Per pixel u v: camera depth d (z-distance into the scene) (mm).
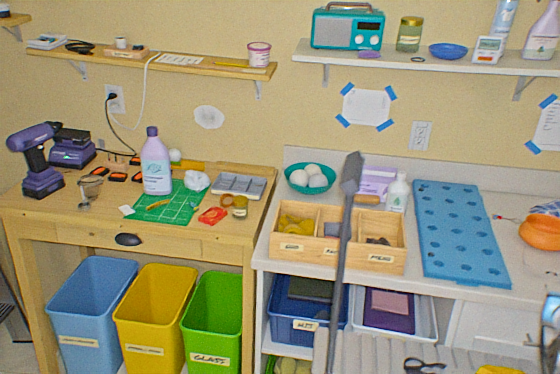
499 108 1846
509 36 1731
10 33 2018
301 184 1889
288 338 1814
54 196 1846
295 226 1582
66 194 1861
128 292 2171
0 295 2320
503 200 1924
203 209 1808
